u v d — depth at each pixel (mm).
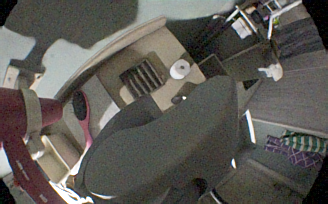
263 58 386
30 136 58
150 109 122
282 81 861
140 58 280
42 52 86
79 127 258
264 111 910
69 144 245
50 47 96
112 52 250
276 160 601
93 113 263
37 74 101
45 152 204
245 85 1314
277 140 617
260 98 1141
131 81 272
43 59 99
